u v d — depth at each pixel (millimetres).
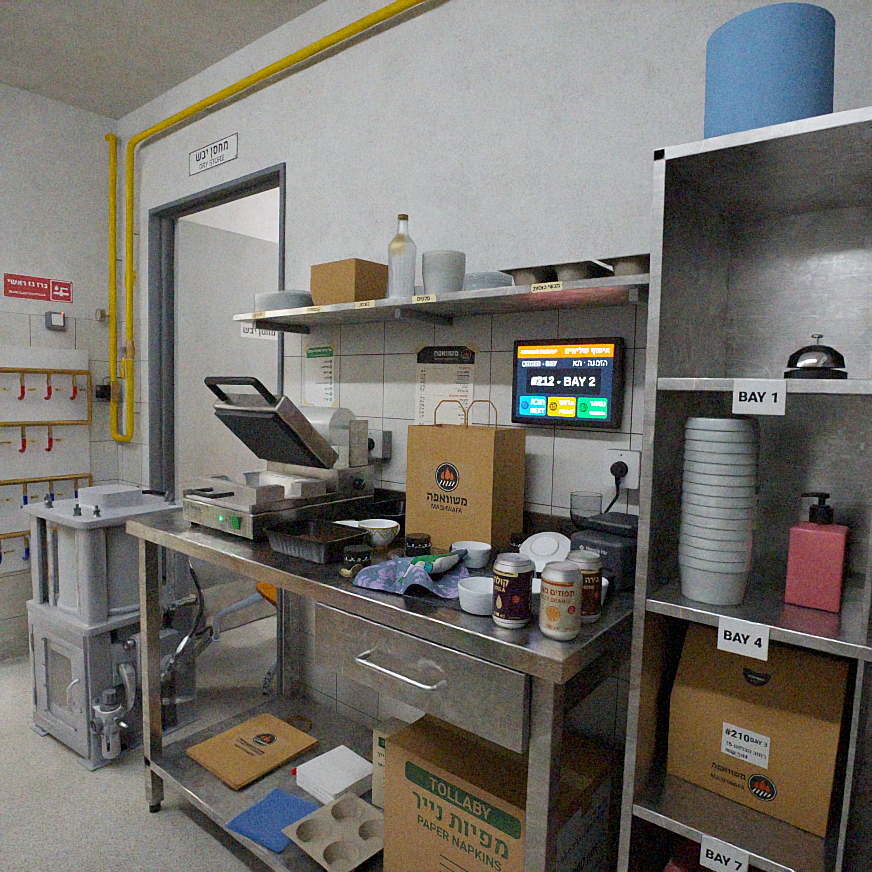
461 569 1306
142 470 2979
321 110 2083
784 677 1012
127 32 2242
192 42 2312
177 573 2270
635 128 1418
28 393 2788
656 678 1080
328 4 2043
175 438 2967
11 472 2753
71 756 2089
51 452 2880
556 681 913
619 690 1499
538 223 1587
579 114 1503
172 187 2708
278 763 1789
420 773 1309
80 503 2211
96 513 2027
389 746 1367
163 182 2756
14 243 2712
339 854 1434
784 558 1251
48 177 2799
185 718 2324
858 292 1152
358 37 1961
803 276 1209
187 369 2965
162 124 2629
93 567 2001
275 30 2223
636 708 1021
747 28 913
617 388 1428
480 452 1452
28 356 2778
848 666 968
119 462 3132
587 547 1263
